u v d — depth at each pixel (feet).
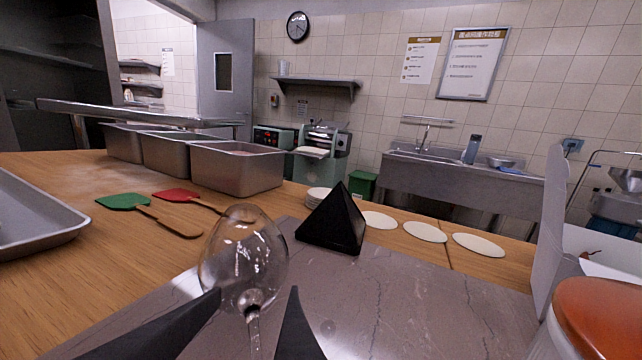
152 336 0.199
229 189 1.469
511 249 1.256
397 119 7.209
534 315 0.757
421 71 6.617
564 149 5.658
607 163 5.407
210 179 1.528
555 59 5.382
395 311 0.692
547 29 5.325
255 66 9.047
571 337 0.228
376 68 7.130
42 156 1.792
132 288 0.651
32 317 0.531
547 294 0.689
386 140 7.507
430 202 7.358
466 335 0.640
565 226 0.907
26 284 0.617
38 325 0.515
